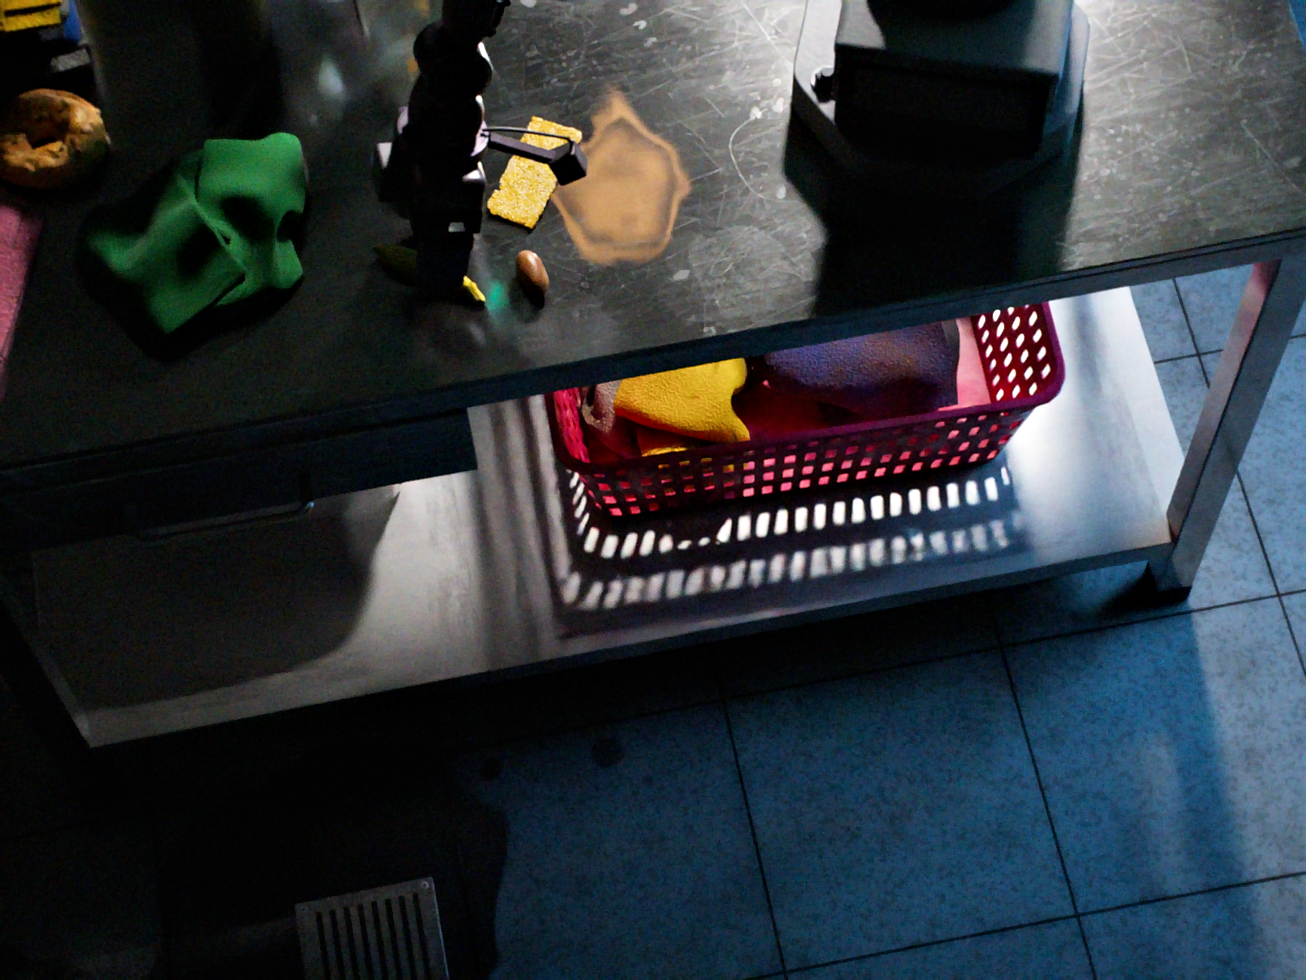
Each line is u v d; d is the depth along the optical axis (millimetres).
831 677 2899
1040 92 2086
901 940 2773
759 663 2907
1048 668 2899
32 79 2281
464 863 2814
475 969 2766
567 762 2861
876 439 2681
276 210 2180
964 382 2868
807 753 2862
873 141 2192
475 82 2027
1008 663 2903
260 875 2813
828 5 2250
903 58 2075
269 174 2204
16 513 2197
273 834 2832
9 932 2792
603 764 2859
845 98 2140
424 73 2026
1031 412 2701
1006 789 2841
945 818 2828
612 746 2868
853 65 2098
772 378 2799
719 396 2761
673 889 2799
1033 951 2766
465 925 2786
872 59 2080
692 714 2883
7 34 2199
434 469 2271
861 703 2885
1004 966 2759
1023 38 2076
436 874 2810
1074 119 2211
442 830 2830
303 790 2852
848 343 2797
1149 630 2917
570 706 2888
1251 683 2889
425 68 2024
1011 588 2941
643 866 2810
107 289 2174
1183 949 2765
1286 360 3056
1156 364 3058
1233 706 2878
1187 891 2791
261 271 2174
